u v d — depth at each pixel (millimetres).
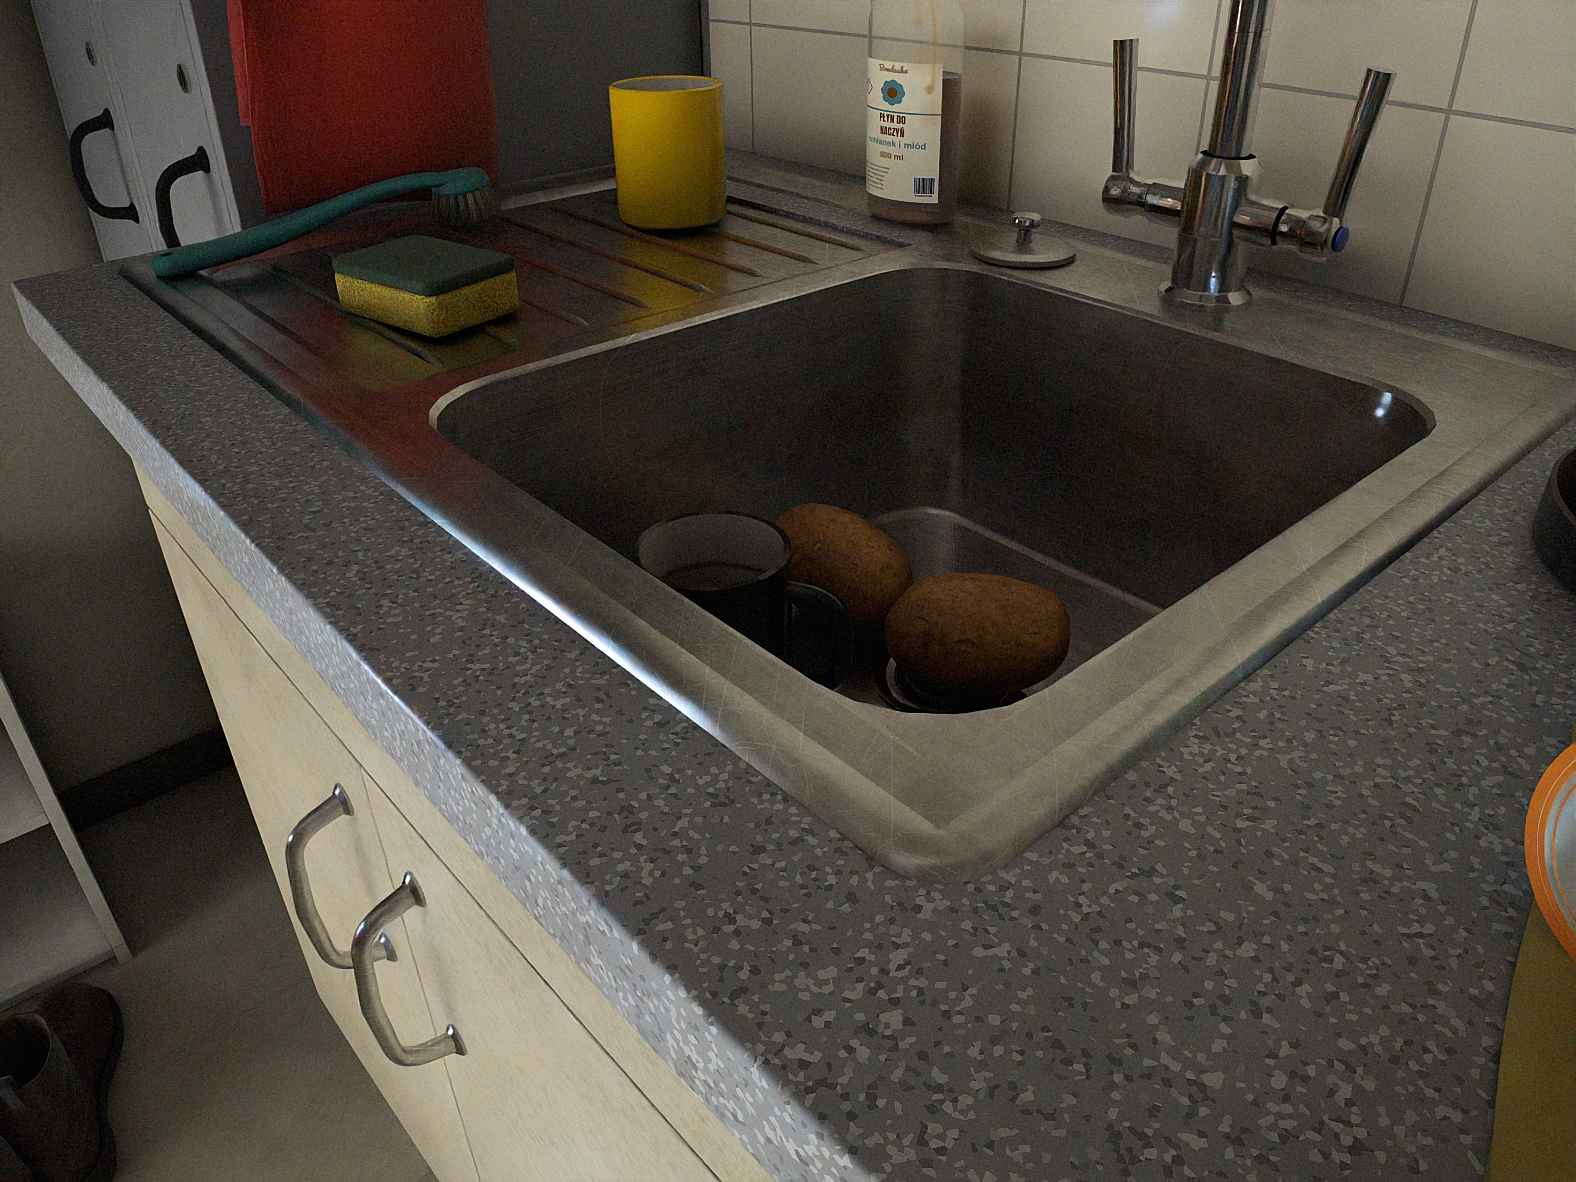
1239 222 612
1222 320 626
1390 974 251
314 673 601
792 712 332
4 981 1292
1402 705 335
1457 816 294
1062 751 315
